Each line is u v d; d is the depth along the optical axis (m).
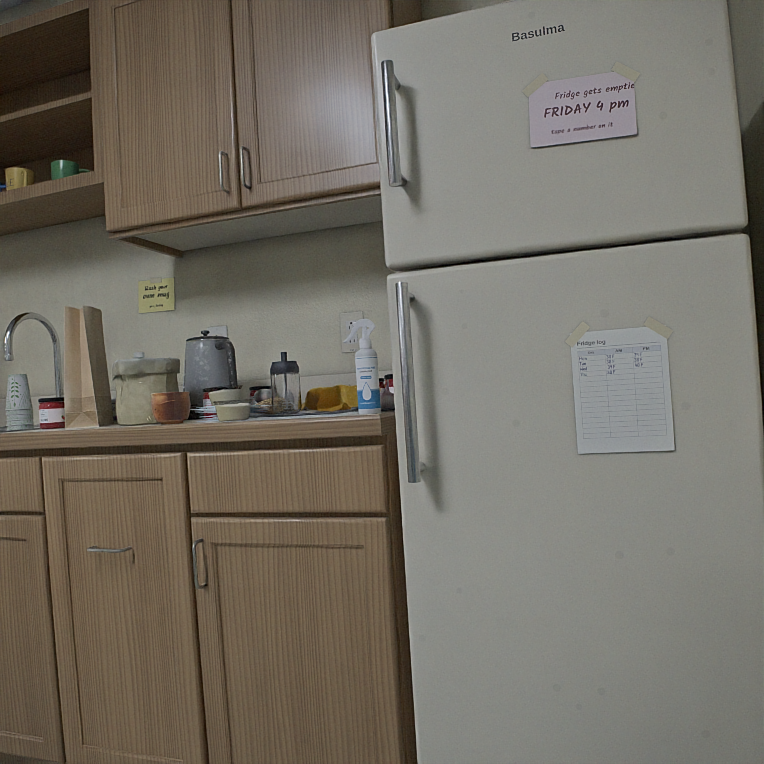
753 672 0.989
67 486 1.470
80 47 2.014
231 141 1.616
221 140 1.625
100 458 1.432
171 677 1.391
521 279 1.092
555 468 1.078
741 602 0.994
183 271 2.058
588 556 1.063
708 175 1.002
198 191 1.655
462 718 1.130
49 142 2.085
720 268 0.999
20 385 1.946
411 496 1.154
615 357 1.046
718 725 1.004
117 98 1.729
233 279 2.004
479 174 1.111
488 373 1.110
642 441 1.033
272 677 1.316
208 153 1.645
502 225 1.100
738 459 0.994
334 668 1.275
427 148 1.138
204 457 1.351
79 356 1.552
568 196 1.067
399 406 1.159
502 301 1.102
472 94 1.113
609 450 1.049
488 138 1.106
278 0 1.582
